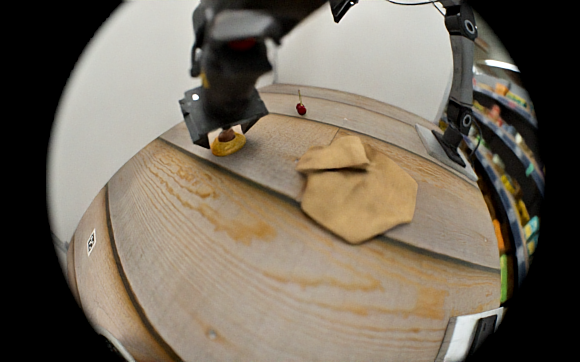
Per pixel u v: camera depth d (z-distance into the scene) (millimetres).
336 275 117
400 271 111
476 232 116
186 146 275
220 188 190
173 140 305
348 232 134
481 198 166
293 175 209
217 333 71
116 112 168
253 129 313
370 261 124
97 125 118
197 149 263
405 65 420
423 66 368
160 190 183
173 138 313
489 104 572
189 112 153
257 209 169
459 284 75
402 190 184
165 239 129
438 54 273
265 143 269
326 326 83
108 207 140
